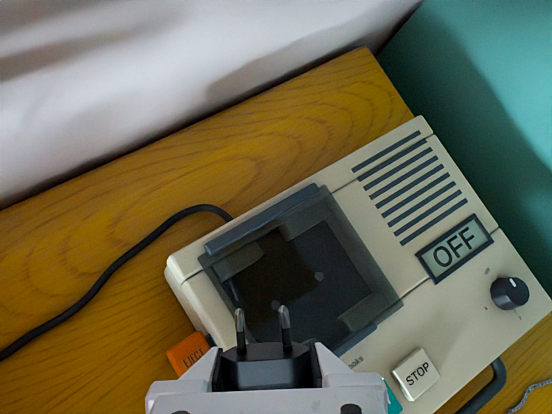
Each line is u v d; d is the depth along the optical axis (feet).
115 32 1.002
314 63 1.826
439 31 1.806
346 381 0.620
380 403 0.555
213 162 1.557
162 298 1.405
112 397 1.307
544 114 1.646
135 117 1.387
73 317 1.332
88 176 1.442
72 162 1.421
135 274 1.403
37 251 1.353
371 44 2.016
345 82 1.774
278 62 1.619
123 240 1.419
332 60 1.788
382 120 1.773
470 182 1.994
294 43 1.557
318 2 1.399
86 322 1.337
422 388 1.313
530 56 1.599
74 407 1.279
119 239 1.417
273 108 1.667
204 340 1.266
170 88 1.349
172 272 1.292
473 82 1.790
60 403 1.273
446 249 1.469
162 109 1.438
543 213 1.809
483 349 1.414
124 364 1.334
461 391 1.573
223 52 1.337
